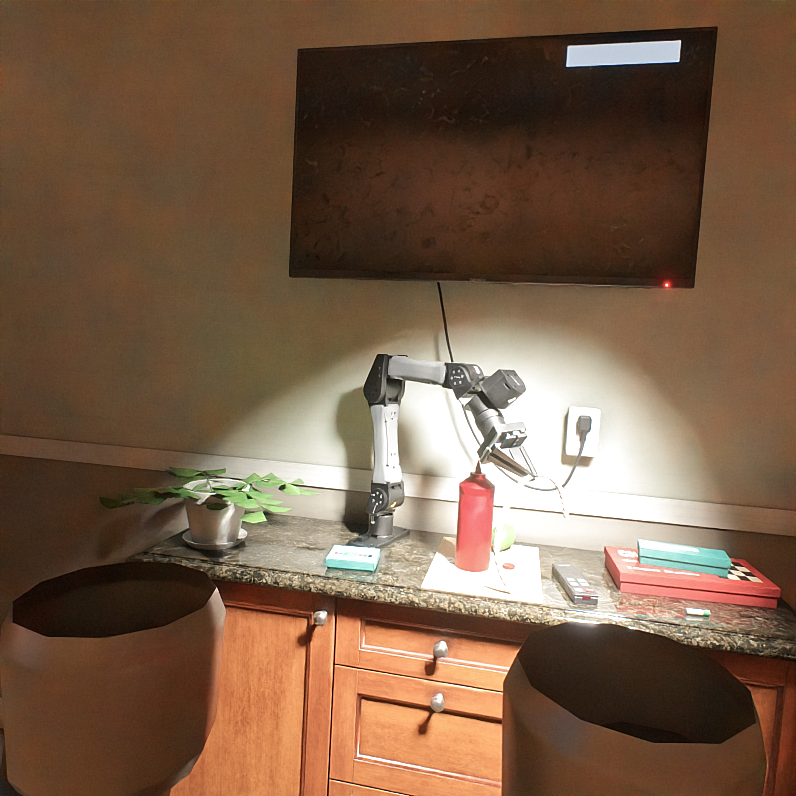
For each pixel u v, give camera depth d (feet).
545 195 4.489
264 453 5.400
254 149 5.235
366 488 5.197
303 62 4.809
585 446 4.682
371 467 5.199
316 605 4.042
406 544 4.743
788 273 4.434
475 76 4.539
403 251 4.739
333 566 4.107
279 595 4.095
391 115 4.690
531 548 4.771
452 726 3.923
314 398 5.267
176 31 5.316
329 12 5.021
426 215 4.683
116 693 0.248
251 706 4.220
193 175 5.370
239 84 5.226
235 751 4.270
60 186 5.659
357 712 4.037
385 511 4.764
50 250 5.726
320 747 4.103
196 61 5.295
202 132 5.326
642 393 4.699
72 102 5.576
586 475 4.828
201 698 0.281
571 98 4.407
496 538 3.766
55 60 5.585
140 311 5.568
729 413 4.578
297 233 4.911
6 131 5.743
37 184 5.709
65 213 5.666
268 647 4.163
